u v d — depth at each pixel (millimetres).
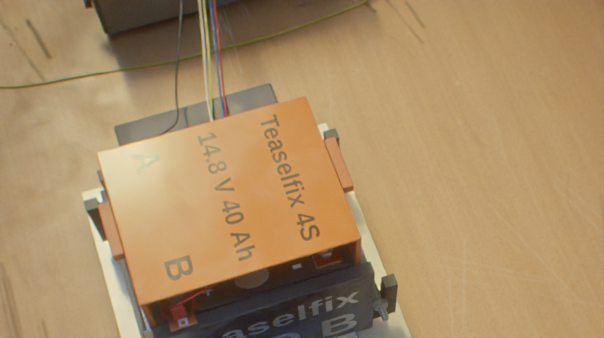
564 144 785
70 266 735
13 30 821
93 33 821
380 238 749
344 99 799
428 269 739
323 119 791
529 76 811
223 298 613
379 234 750
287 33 824
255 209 597
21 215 752
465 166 775
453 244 748
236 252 585
